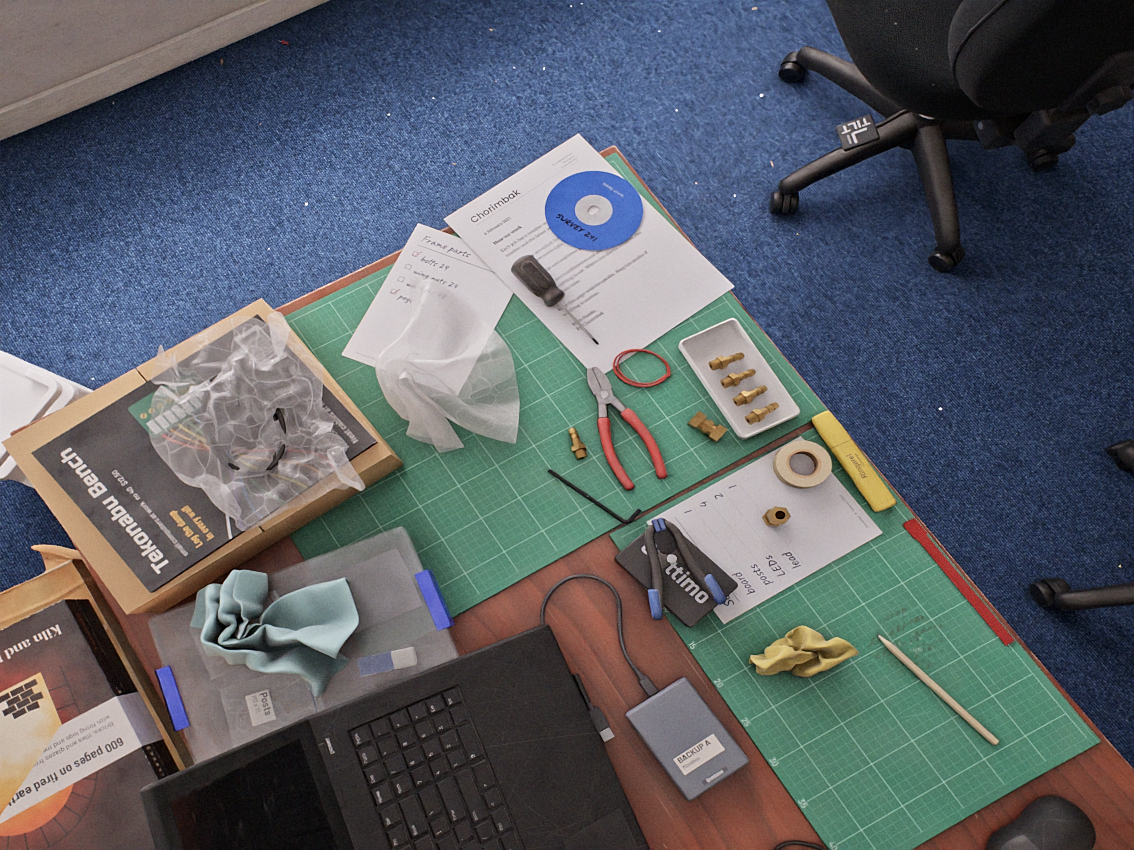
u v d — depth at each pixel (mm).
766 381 1083
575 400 1082
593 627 1016
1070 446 1828
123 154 2017
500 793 873
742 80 2051
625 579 1029
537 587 1028
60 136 2029
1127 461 1744
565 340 1100
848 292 1918
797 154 2003
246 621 916
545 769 905
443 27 2094
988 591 1757
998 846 942
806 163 1997
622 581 1029
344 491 1015
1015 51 1249
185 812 565
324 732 813
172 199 1989
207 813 587
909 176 1985
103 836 932
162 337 1907
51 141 2026
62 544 1798
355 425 988
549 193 1149
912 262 1934
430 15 2102
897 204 1969
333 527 1046
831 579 1025
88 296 1932
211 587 947
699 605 989
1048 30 1211
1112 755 980
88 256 1956
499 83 2057
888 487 1051
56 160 2014
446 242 1136
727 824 964
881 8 1500
